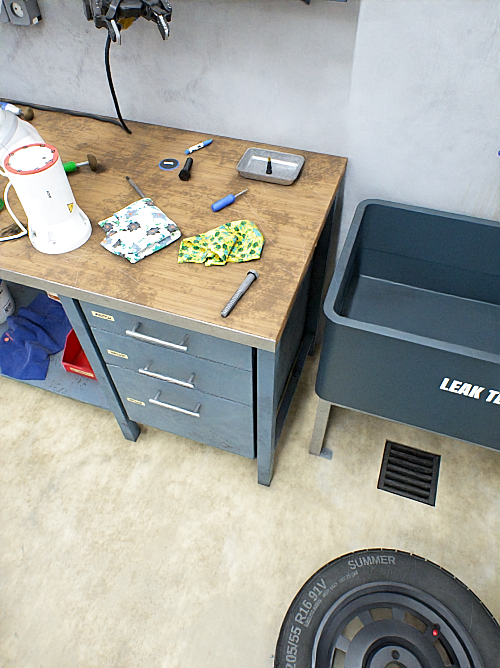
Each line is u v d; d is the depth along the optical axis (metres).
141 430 1.896
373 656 1.288
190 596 1.539
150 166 1.414
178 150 1.462
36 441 1.878
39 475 1.794
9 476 1.794
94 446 1.859
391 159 1.383
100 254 1.191
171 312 1.074
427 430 1.444
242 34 1.264
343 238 1.650
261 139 1.474
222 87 1.391
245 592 1.542
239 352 1.164
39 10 1.401
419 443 1.837
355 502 1.707
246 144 1.473
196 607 1.520
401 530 1.647
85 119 1.585
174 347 1.165
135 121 1.570
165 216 1.230
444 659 1.423
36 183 1.061
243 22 1.241
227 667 1.423
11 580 1.579
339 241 1.665
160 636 1.475
